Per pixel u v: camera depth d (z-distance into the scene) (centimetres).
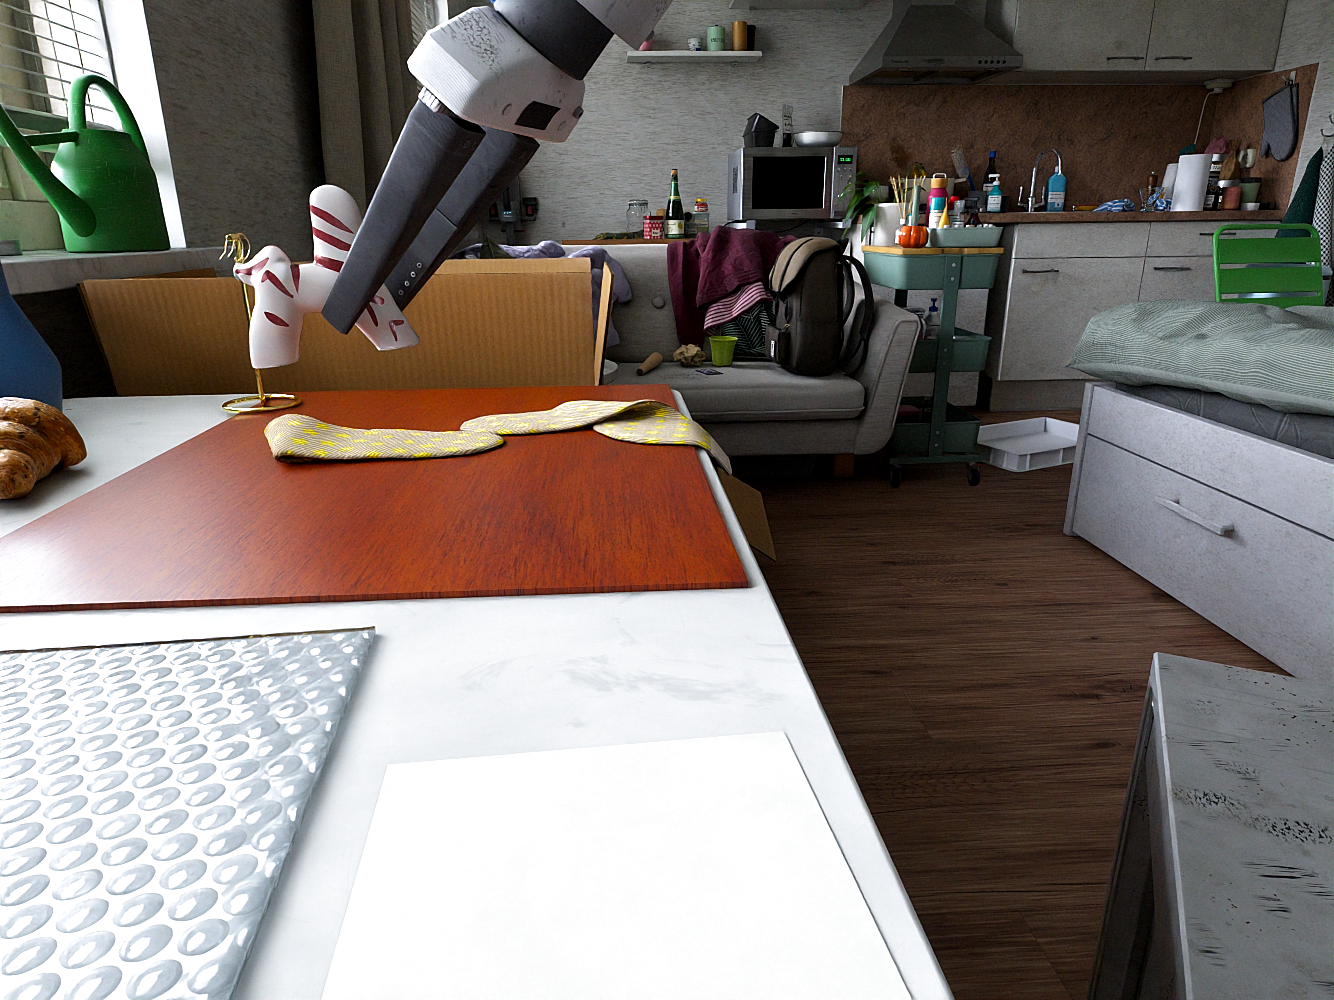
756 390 244.7
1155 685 49.5
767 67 392.7
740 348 277.2
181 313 80.9
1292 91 362.1
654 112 395.9
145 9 109.3
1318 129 351.6
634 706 26.8
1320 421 159.4
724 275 280.9
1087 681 165.3
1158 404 203.2
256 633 31.9
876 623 190.0
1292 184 365.1
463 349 84.6
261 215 144.6
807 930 18.2
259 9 146.3
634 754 24.3
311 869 20.2
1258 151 383.4
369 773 23.7
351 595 34.4
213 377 83.8
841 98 398.7
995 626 188.0
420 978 17.2
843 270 264.8
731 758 24.1
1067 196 418.4
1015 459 302.3
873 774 138.3
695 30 386.1
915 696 160.8
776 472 291.1
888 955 17.6
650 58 378.0
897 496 277.1
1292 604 162.8
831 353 247.4
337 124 163.7
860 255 371.5
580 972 17.3
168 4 115.3
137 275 95.1
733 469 289.7
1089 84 403.2
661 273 292.0
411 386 85.8
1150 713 50.0
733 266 279.5
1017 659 173.9
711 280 281.2
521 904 19.0
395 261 41.5
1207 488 185.0
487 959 17.6
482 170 43.5
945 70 360.8
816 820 21.6
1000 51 352.6
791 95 397.0
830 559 226.2
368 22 169.6
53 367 64.7
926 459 284.6
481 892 19.3
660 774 23.4
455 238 45.3
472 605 34.0
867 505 268.7
